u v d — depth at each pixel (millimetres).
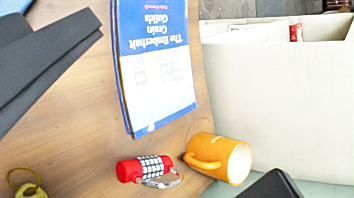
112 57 205
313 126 334
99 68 185
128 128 201
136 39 225
